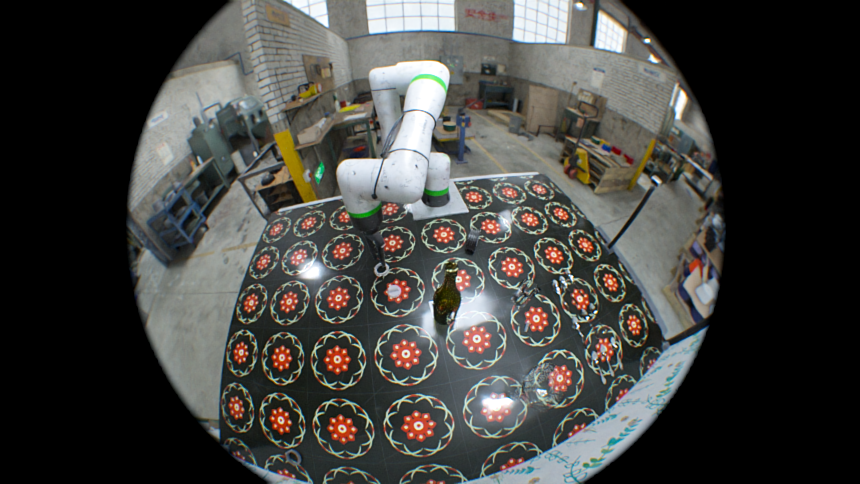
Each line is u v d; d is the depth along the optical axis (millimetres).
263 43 711
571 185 2435
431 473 259
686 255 1232
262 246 837
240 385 365
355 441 322
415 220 927
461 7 3387
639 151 1988
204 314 1135
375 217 530
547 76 3555
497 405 394
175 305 1091
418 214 943
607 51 1728
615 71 1810
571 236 814
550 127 3953
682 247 1311
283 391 396
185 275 1428
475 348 526
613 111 2252
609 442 144
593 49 1988
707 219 1139
